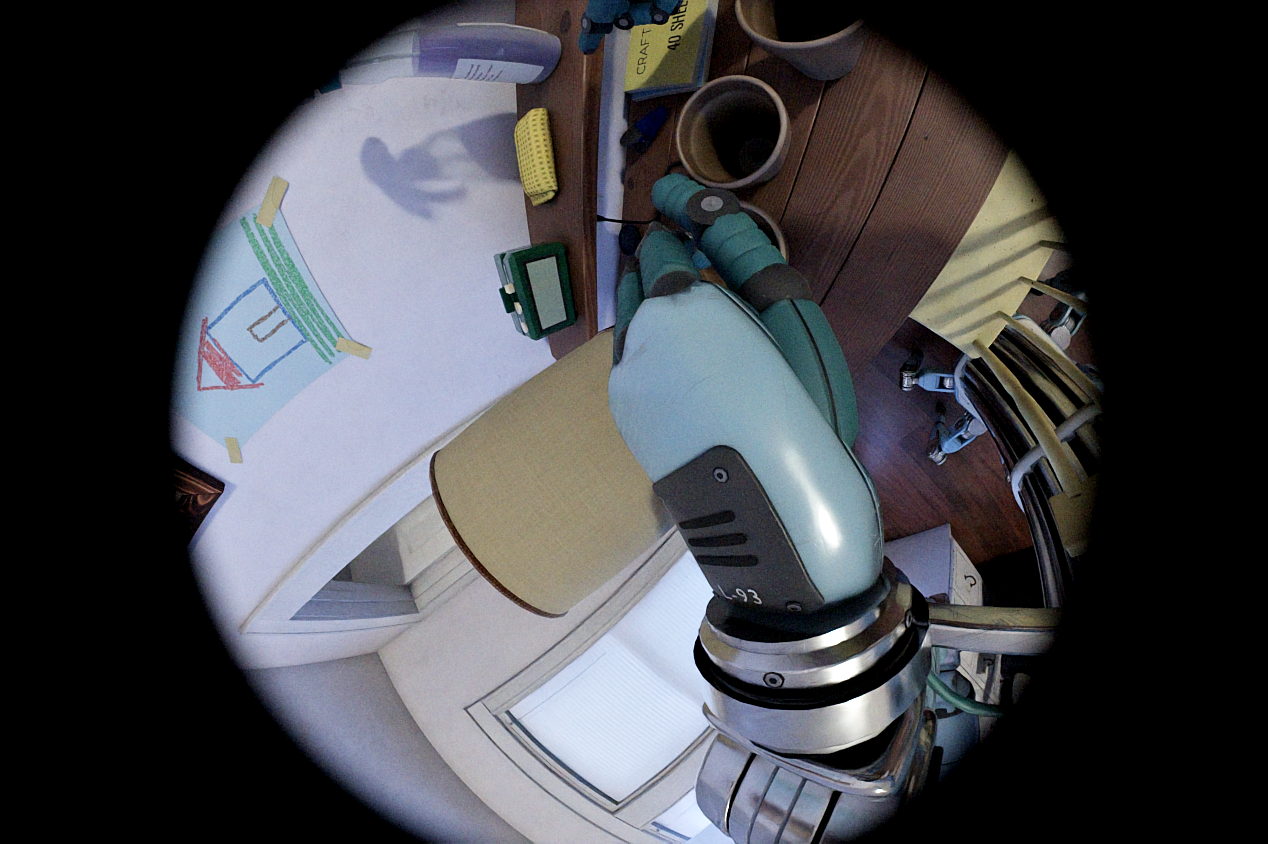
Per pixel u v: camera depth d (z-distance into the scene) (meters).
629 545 0.127
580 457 0.113
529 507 0.100
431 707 0.387
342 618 0.256
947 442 0.352
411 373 0.260
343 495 0.226
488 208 0.196
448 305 0.249
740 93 0.072
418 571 0.679
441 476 0.100
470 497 0.094
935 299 0.194
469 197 0.168
